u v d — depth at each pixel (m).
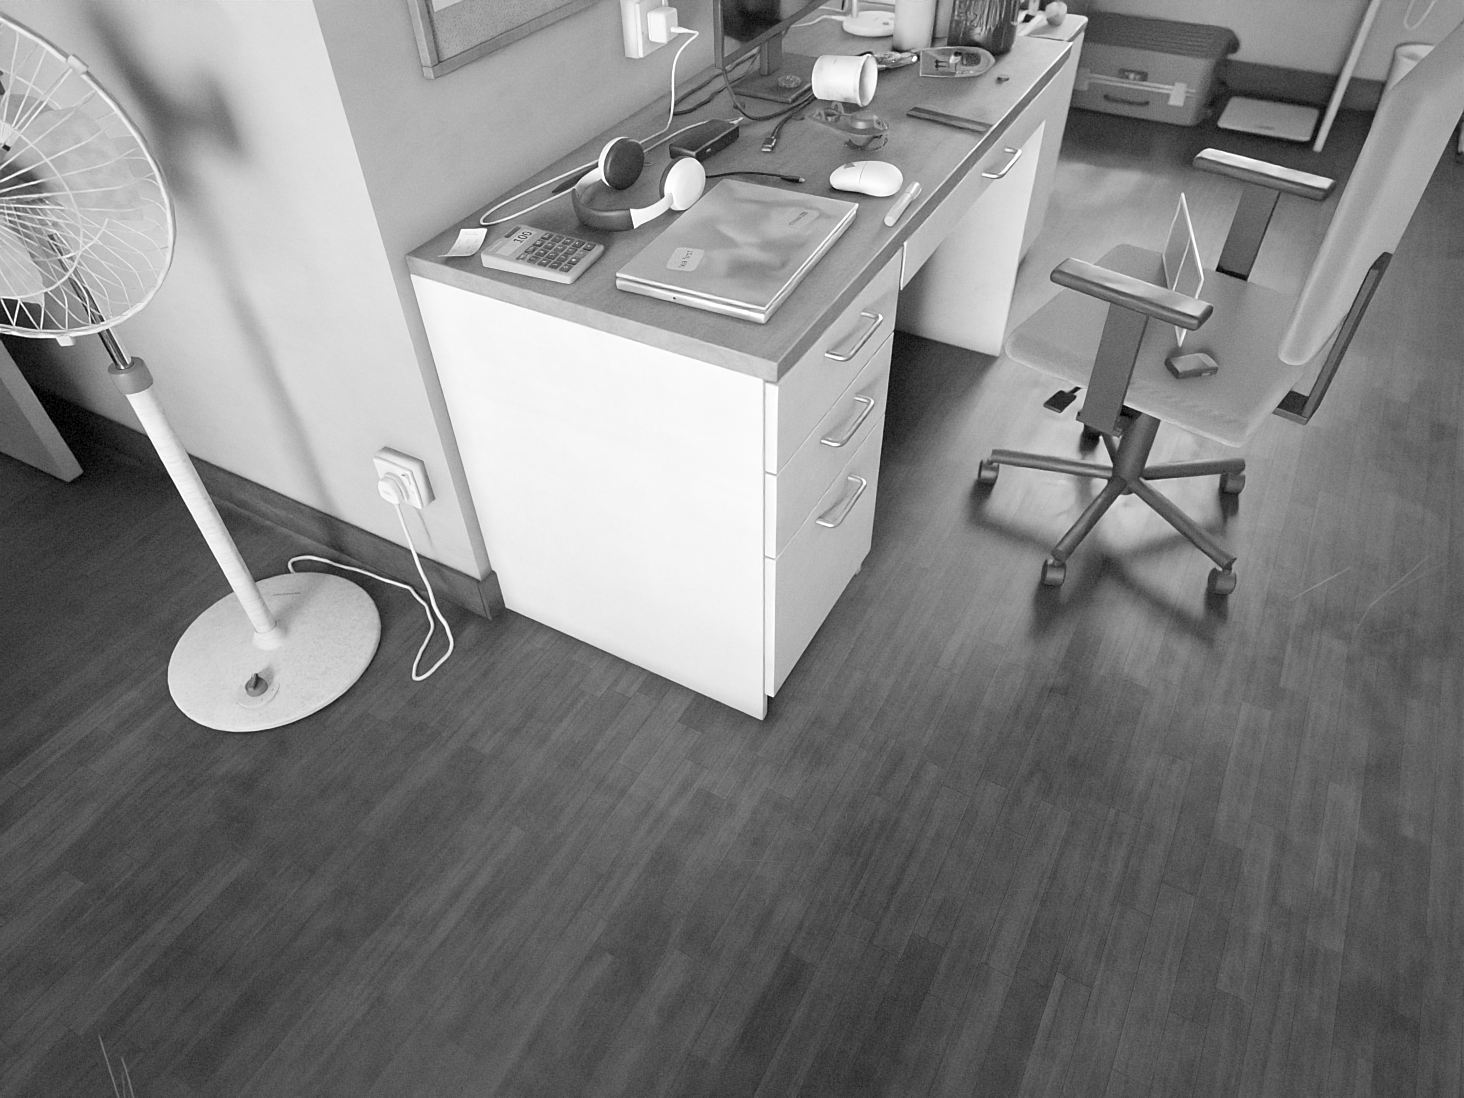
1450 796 1.571
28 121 1.163
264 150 1.355
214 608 1.897
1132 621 1.850
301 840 1.559
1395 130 1.210
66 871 1.530
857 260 1.354
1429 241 2.873
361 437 1.715
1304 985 1.365
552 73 1.541
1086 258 2.844
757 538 1.402
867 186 1.479
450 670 1.801
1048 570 1.889
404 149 1.333
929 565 1.967
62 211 1.250
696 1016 1.354
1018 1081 1.286
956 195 1.616
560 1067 1.310
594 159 1.616
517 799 1.604
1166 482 2.132
